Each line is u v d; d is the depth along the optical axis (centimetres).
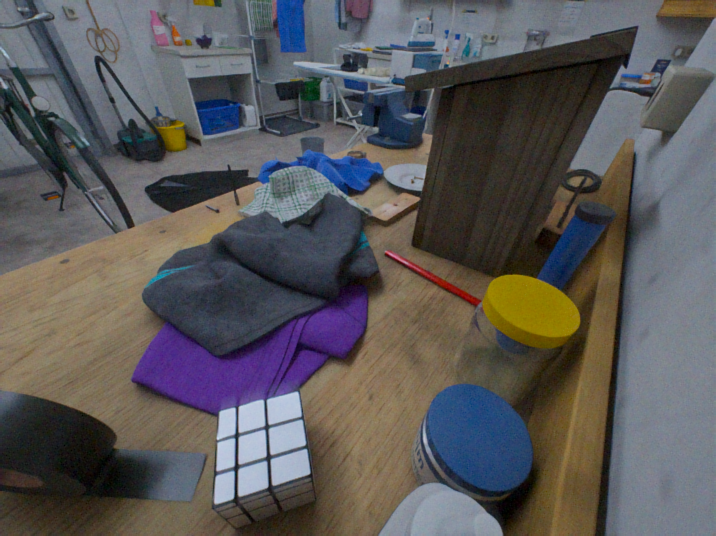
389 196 60.2
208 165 295.9
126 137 287.4
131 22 278.3
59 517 20.3
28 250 181.6
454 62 297.9
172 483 21.9
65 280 37.4
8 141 248.5
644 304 24.4
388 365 30.4
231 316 31.1
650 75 239.8
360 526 20.6
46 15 149.9
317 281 33.5
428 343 32.7
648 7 243.6
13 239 189.1
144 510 20.7
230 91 372.6
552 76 27.7
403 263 42.7
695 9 215.6
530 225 35.6
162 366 27.6
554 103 28.6
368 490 22.2
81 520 20.2
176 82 301.6
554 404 22.3
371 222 52.0
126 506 20.8
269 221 47.6
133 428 24.7
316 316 32.6
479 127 33.1
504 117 31.4
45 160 193.5
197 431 24.7
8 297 34.9
